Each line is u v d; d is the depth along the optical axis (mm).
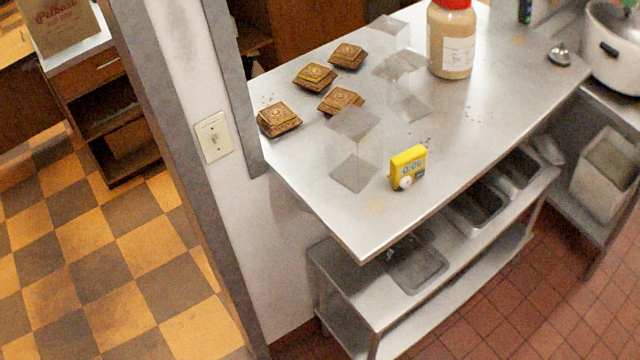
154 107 900
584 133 1811
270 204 1234
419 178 971
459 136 1021
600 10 1123
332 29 2771
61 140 3320
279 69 1384
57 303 2313
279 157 1128
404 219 911
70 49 2208
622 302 1388
